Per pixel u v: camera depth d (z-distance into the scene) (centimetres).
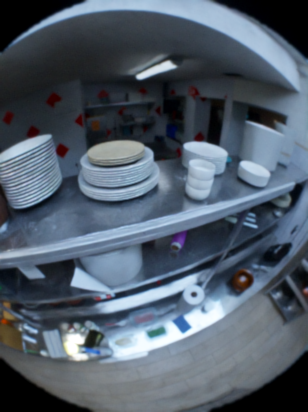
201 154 59.2
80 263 63.6
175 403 49.1
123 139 311.5
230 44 42.6
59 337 65.1
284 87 75.5
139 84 265.4
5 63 20.7
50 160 44.5
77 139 215.9
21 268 36.2
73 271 68.4
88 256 48.8
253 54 43.3
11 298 47.3
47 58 50.7
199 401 44.9
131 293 90.2
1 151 162.9
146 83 268.0
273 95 94.9
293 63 38.0
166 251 80.5
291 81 52.9
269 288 165.3
